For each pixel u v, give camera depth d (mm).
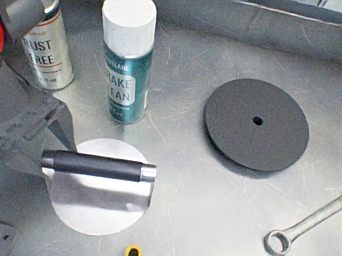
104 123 542
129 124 547
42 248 435
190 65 630
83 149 512
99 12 669
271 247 461
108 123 543
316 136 584
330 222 506
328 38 634
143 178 428
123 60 412
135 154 519
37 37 456
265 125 551
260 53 670
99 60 607
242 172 530
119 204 476
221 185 514
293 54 681
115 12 378
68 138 418
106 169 422
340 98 637
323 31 623
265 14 617
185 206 489
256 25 641
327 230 499
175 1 632
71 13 658
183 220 478
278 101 581
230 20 643
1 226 433
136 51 404
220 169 527
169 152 531
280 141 539
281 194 519
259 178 528
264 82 599
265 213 500
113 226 459
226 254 462
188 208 488
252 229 485
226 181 518
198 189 505
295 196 521
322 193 529
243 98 574
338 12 591
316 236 492
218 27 663
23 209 457
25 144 506
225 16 638
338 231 501
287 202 514
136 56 409
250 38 671
